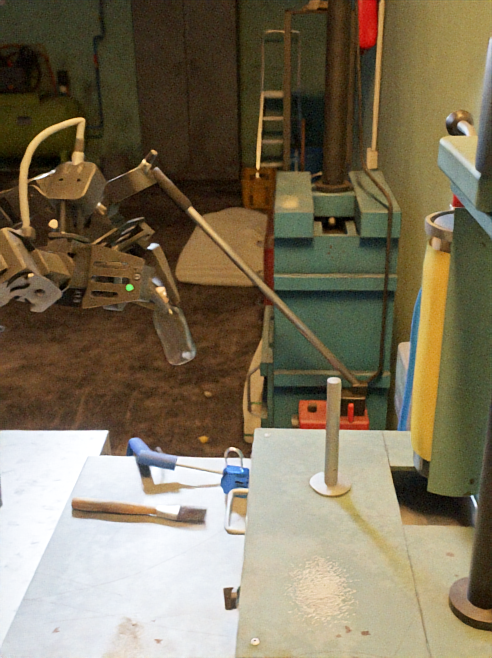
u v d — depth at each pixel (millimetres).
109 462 1256
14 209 946
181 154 6999
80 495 1173
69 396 3190
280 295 1971
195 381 3299
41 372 3404
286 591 837
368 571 864
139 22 6568
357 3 1836
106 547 1060
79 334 3792
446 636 776
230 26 6537
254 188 6433
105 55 7130
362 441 1119
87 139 7452
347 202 2010
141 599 967
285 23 3622
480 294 820
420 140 1972
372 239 1897
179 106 6828
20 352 3605
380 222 1853
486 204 680
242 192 6063
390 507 972
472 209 757
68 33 7072
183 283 4466
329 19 1882
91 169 741
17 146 6910
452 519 1087
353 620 797
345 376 1932
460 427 887
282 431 1148
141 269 740
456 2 1566
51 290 699
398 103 2388
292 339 2020
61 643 904
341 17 1869
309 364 2046
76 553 1050
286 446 1109
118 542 1069
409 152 2153
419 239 1968
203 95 6778
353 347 2019
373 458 1077
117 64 7155
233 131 6888
